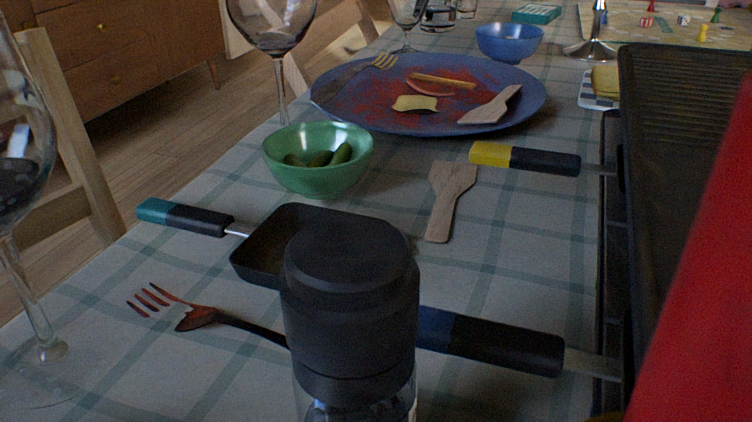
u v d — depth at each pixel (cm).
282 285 18.2
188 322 33.9
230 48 330.3
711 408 5.6
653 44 50.0
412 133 52.6
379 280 16.7
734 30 91.1
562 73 73.9
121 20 214.4
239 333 33.6
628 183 28.7
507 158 41.0
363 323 16.7
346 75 63.4
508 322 34.0
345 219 19.4
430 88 67.2
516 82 66.3
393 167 51.7
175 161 221.5
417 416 28.3
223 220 40.7
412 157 53.4
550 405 28.7
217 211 45.6
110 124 256.1
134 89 227.7
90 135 245.8
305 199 47.1
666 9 104.6
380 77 70.5
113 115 265.6
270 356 32.0
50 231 69.6
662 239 25.0
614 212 37.8
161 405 29.1
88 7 198.4
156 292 36.9
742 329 5.0
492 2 113.1
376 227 19.0
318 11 447.4
